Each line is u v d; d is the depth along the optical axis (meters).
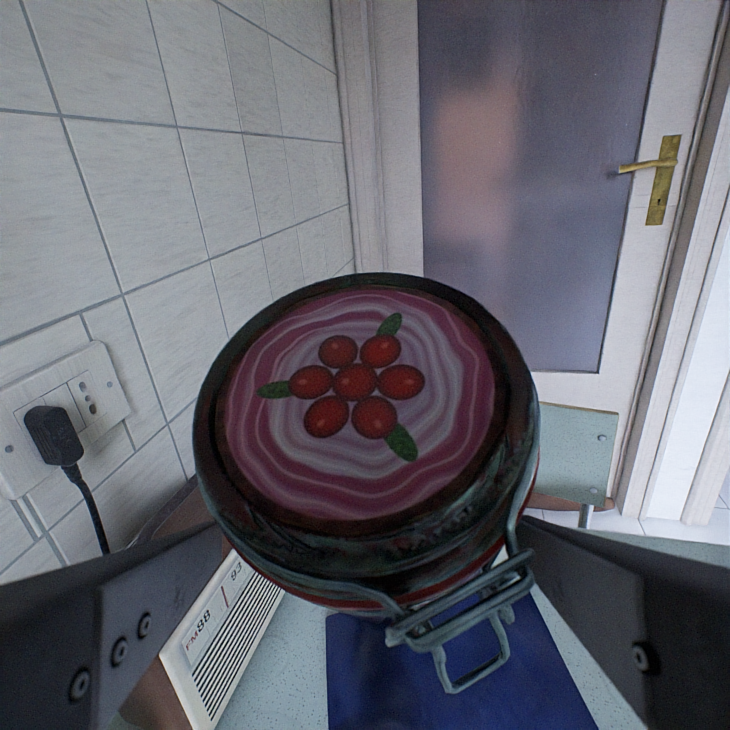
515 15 0.973
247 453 0.086
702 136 0.960
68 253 0.342
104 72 0.371
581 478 0.621
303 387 0.094
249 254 0.627
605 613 0.060
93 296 0.366
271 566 0.077
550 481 0.646
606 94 0.998
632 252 1.117
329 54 0.962
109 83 0.377
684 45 0.915
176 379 0.474
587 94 1.006
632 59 0.959
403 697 0.343
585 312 1.231
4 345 0.297
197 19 0.496
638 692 0.053
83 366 0.348
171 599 0.072
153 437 0.443
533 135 1.068
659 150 1.007
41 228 0.320
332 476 0.080
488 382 0.088
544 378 1.333
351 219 1.163
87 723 0.051
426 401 0.087
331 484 0.079
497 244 1.205
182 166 0.476
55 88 0.328
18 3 0.300
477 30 1.001
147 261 0.427
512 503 0.077
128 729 0.344
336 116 1.023
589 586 0.064
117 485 0.396
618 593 0.057
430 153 1.141
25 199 0.308
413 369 0.093
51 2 0.323
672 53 0.925
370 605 0.079
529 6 0.960
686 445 1.245
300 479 0.080
